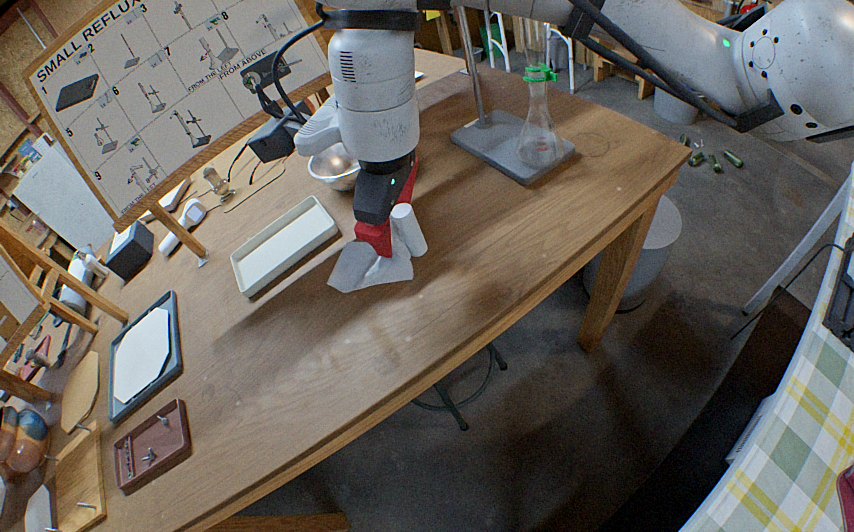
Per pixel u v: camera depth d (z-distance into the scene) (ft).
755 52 0.436
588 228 1.469
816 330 1.096
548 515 2.985
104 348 1.868
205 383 1.475
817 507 0.699
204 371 1.520
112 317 2.049
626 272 2.548
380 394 1.261
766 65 0.419
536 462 3.351
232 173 2.695
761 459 0.923
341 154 2.161
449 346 1.311
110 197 1.252
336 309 1.544
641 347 3.753
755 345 2.664
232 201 2.388
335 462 3.836
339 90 0.787
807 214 3.947
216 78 1.304
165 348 1.632
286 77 1.453
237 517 1.974
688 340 3.610
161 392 1.507
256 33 1.299
